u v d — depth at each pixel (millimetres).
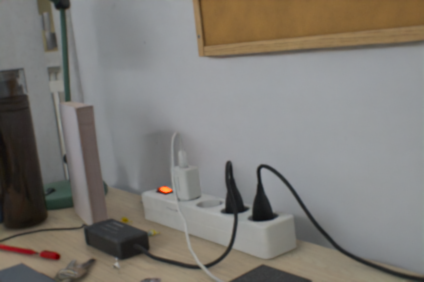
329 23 699
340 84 717
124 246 771
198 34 898
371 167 704
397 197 682
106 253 802
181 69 979
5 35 1274
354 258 668
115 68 1158
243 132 882
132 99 1128
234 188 781
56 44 1335
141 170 1153
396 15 625
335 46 693
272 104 820
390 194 689
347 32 680
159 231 874
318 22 712
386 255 711
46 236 914
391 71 656
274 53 798
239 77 865
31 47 1311
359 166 718
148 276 710
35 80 1321
